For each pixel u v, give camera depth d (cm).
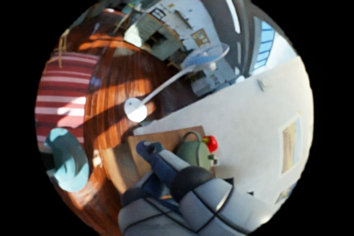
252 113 32.6
